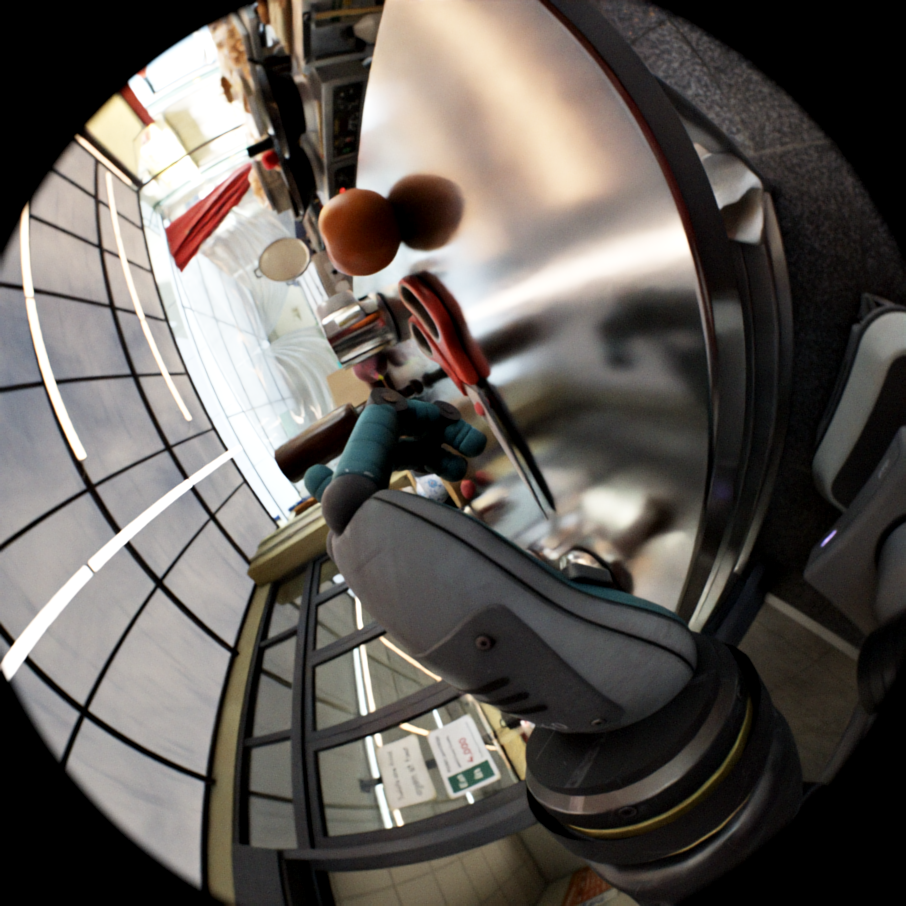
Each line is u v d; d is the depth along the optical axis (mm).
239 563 2201
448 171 77
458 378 191
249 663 1340
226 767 602
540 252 74
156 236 1760
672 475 75
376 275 256
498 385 162
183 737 584
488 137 52
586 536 158
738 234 133
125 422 1251
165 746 439
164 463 1653
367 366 477
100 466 914
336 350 282
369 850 283
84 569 456
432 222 112
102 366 1013
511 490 254
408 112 61
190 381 2370
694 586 92
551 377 112
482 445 101
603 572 53
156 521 1344
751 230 116
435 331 182
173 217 3867
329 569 2423
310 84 361
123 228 1000
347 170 969
